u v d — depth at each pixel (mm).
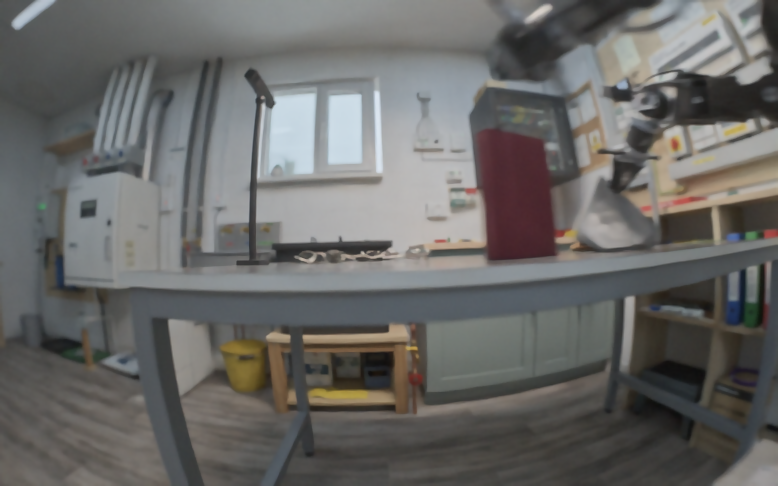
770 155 436
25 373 913
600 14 149
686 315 727
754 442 306
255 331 1797
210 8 1337
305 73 1944
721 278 579
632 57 1052
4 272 1328
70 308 1724
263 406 1326
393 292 294
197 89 1837
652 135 366
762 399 295
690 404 563
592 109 1491
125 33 1275
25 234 1620
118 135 1522
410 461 913
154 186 1749
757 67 382
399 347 1320
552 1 211
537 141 489
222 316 288
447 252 1371
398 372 1311
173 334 1319
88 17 984
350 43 1930
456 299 295
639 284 300
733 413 431
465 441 1012
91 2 889
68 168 1808
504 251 445
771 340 315
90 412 864
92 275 1321
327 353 1492
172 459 270
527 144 479
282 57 1948
